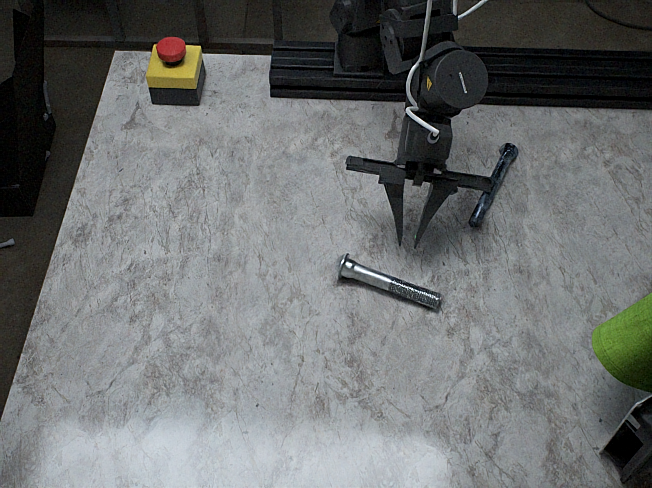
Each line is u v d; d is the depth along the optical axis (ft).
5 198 6.292
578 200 3.339
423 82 2.810
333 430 2.725
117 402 2.786
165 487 2.606
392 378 2.843
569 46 7.774
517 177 3.415
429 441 2.702
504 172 3.379
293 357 2.893
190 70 3.557
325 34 7.880
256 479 2.622
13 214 6.464
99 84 7.441
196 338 2.940
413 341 2.934
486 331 2.959
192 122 3.611
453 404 2.783
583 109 3.664
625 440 2.656
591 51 3.705
